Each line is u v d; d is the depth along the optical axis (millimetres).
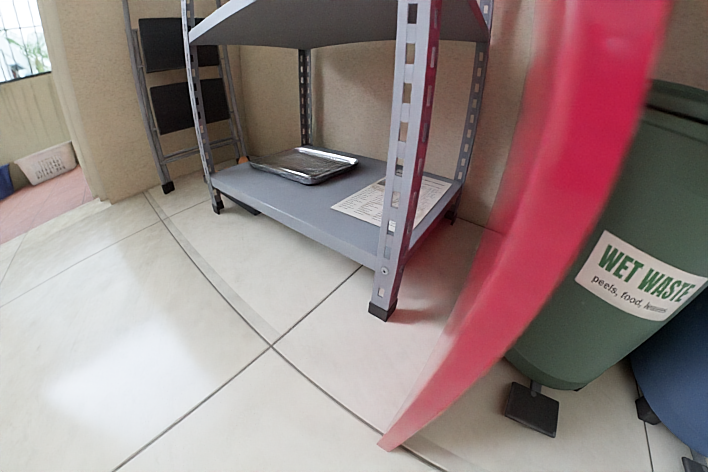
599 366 171
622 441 147
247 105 1066
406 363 307
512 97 439
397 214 269
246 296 406
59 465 116
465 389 86
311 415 245
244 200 507
